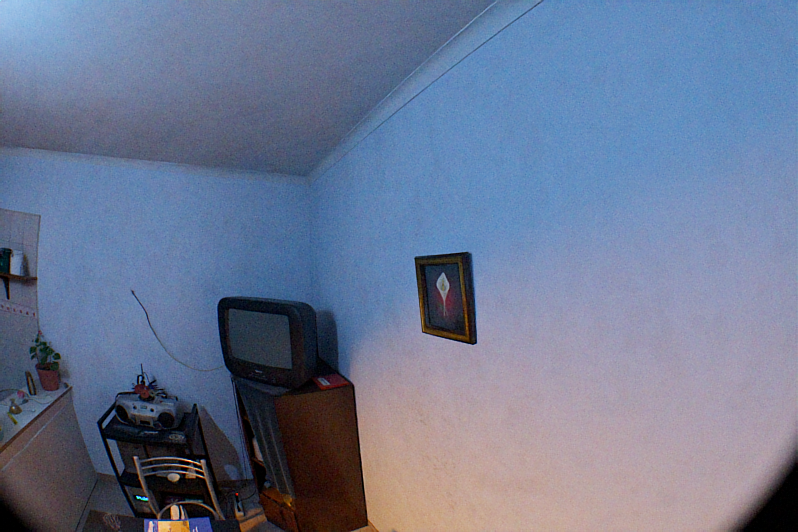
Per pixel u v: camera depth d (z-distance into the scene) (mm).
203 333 1593
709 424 162
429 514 670
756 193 201
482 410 638
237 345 1345
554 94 587
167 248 1621
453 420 720
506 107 715
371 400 1171
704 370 220
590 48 496
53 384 742
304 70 973
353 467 1156
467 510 543
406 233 1073
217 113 1187
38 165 1133
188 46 744
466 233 810
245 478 1314
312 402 1198
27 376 572
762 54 165
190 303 1609
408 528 737
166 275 1571
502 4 677
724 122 255
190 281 1651
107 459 801
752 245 199
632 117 422
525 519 376
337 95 1157
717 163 271
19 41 381
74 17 447
